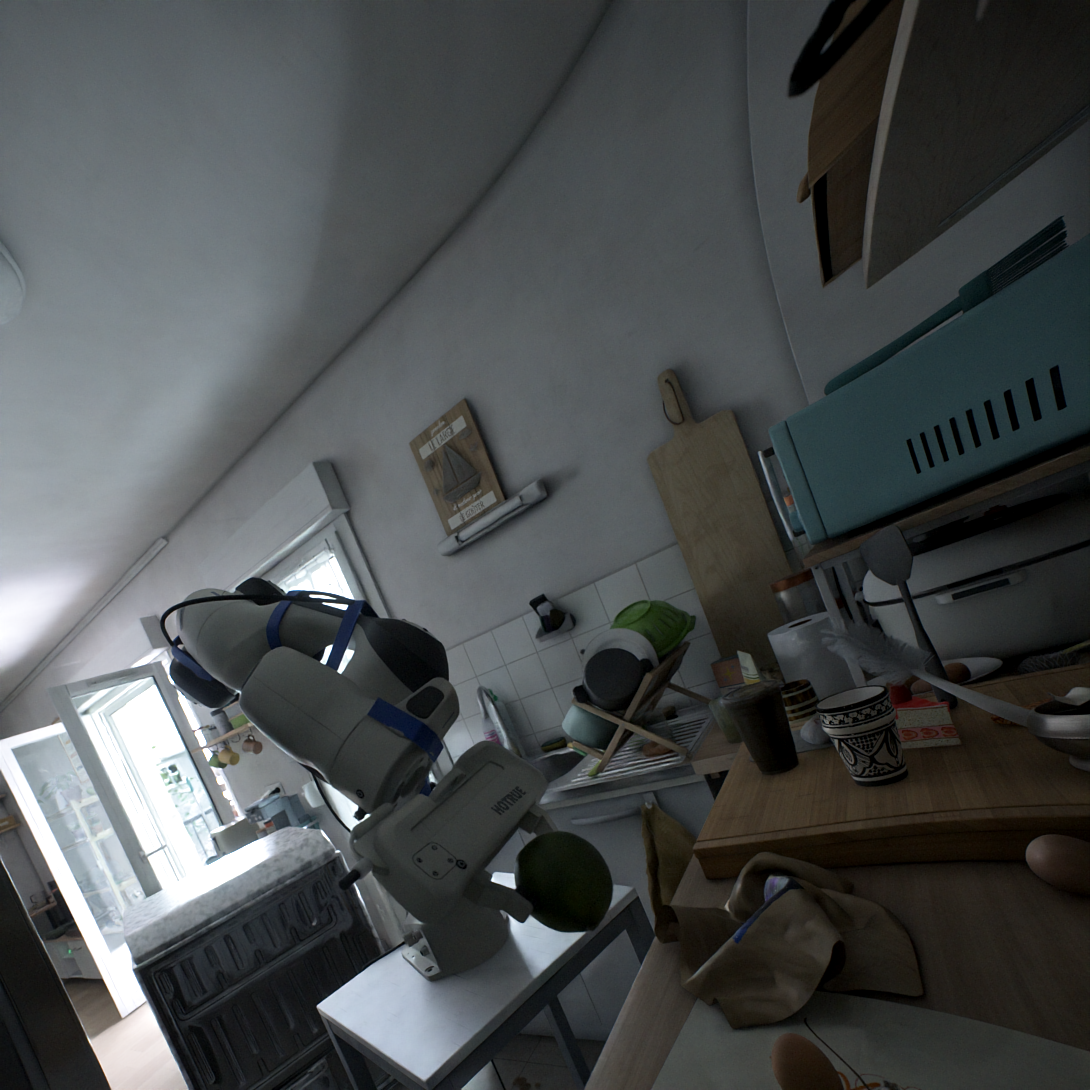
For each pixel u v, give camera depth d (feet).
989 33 1.867
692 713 6.357
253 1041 6.609
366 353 7.636
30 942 2.758
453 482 7.358
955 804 2.360
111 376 6.499
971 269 4.318
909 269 4.419
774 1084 1.704
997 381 3.210
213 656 2.354
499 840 1.497
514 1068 6.721
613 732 5.667
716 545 5.880
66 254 5.117
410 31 4.834
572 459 6.581
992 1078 1.590
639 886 5.524
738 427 5.553
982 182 2.722
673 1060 1.918
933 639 3.992
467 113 5.480
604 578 6.738
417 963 3.373
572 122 5.777
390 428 7.762
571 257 6.020
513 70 5.421
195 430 8.153
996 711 2.662
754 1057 1.808
